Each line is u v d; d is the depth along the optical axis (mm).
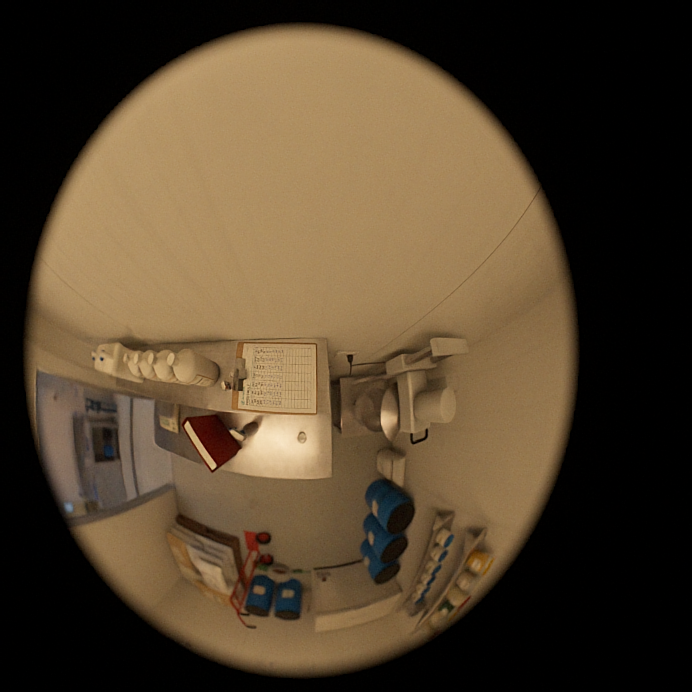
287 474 789
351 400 1329
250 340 532
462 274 187
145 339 472
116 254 107
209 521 1256
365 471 1516
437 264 191
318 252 212
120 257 118
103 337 368
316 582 799
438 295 270
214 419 811
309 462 811
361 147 75
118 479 973
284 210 150
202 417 712
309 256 220
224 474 1500
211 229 156
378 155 78
